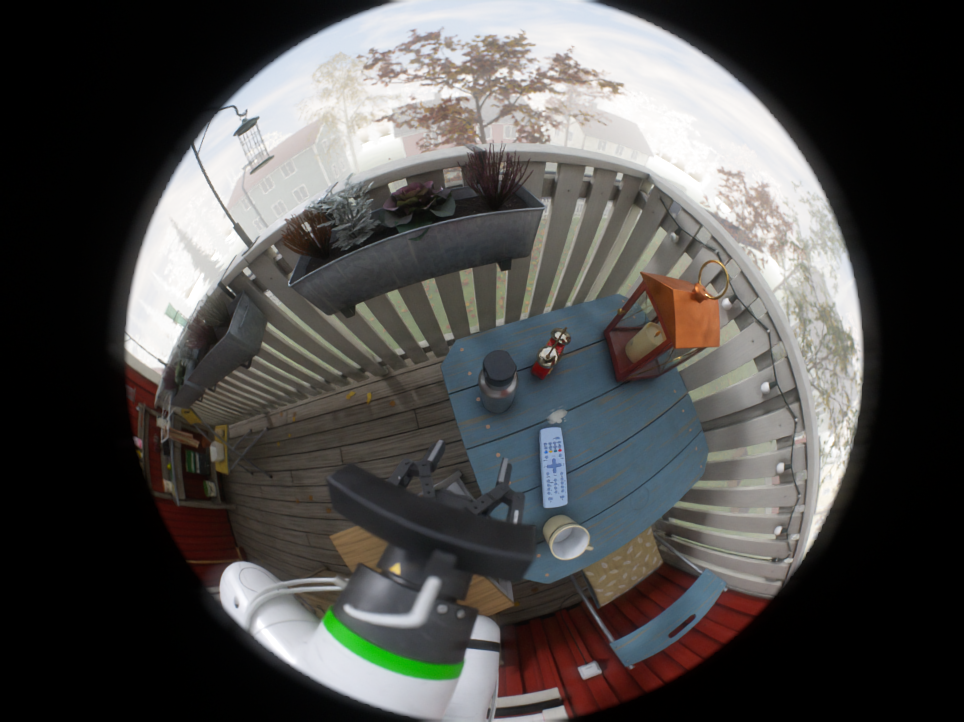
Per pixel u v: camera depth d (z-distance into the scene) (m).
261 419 1.082
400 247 0.352
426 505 0.095
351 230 0.322
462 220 0.344
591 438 0.456
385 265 0.378
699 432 0.439
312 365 0.859
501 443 0.457
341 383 1.133
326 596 0.343
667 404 0.481
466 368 0.532
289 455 0.999
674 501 0.360
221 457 0.481
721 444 0.433
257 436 0.925
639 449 0.436
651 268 0.646
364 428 1.133
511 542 0.079
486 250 0.439
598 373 0.524
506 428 0.472
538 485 0.416
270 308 0.469
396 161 0.358
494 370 0.292
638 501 0.378
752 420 0.303
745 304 0.299
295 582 0.052
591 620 0.430
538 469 0.431
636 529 0.344
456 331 1.074
